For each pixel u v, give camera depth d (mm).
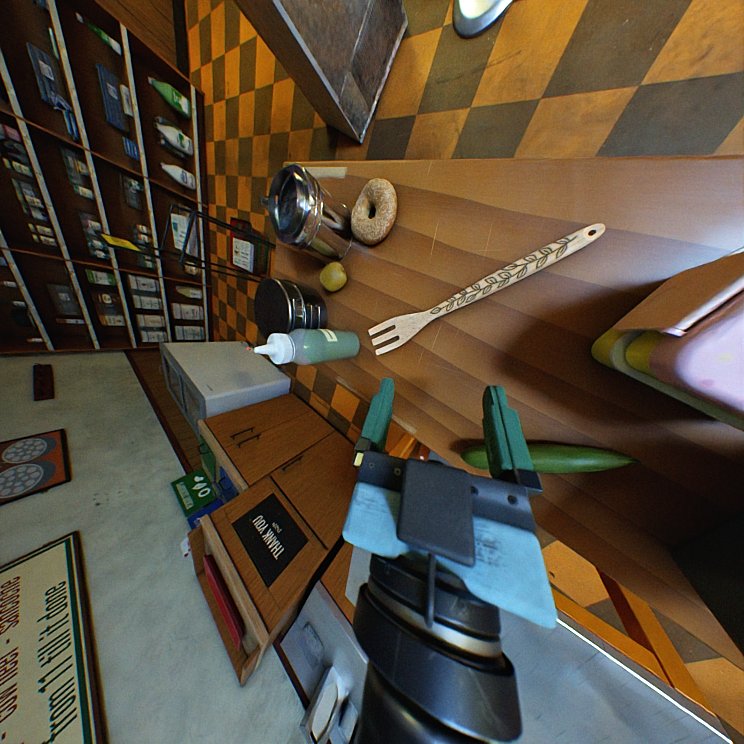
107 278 2128
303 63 871
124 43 1604
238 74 1683
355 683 786
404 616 71
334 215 294
